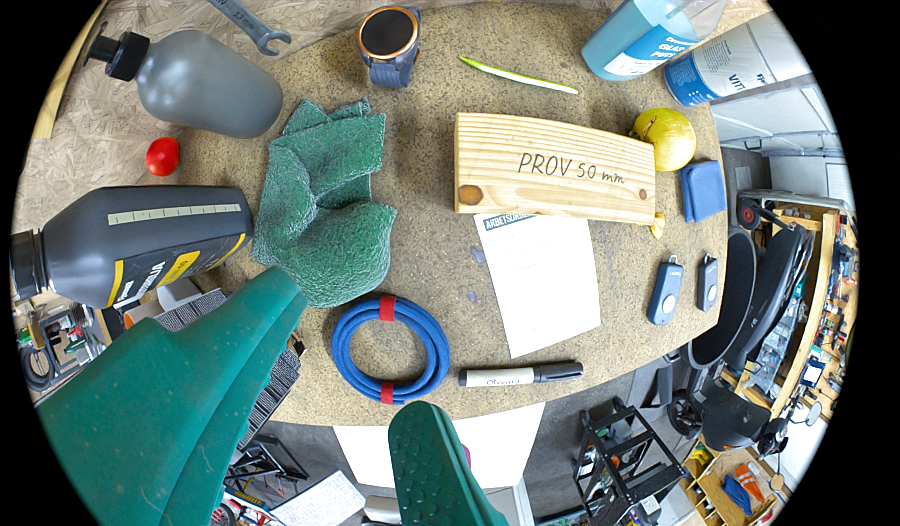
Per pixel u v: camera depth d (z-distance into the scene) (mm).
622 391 1285
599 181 147
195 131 192
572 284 216
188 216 130
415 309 220
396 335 235
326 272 170
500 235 209
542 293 219
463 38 169
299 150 180
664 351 231
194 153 199
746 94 133
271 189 171
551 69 171
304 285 167
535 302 221
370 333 236
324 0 119
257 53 150
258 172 205
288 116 191
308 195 172
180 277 161
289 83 182
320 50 174
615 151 141
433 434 51
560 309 222
